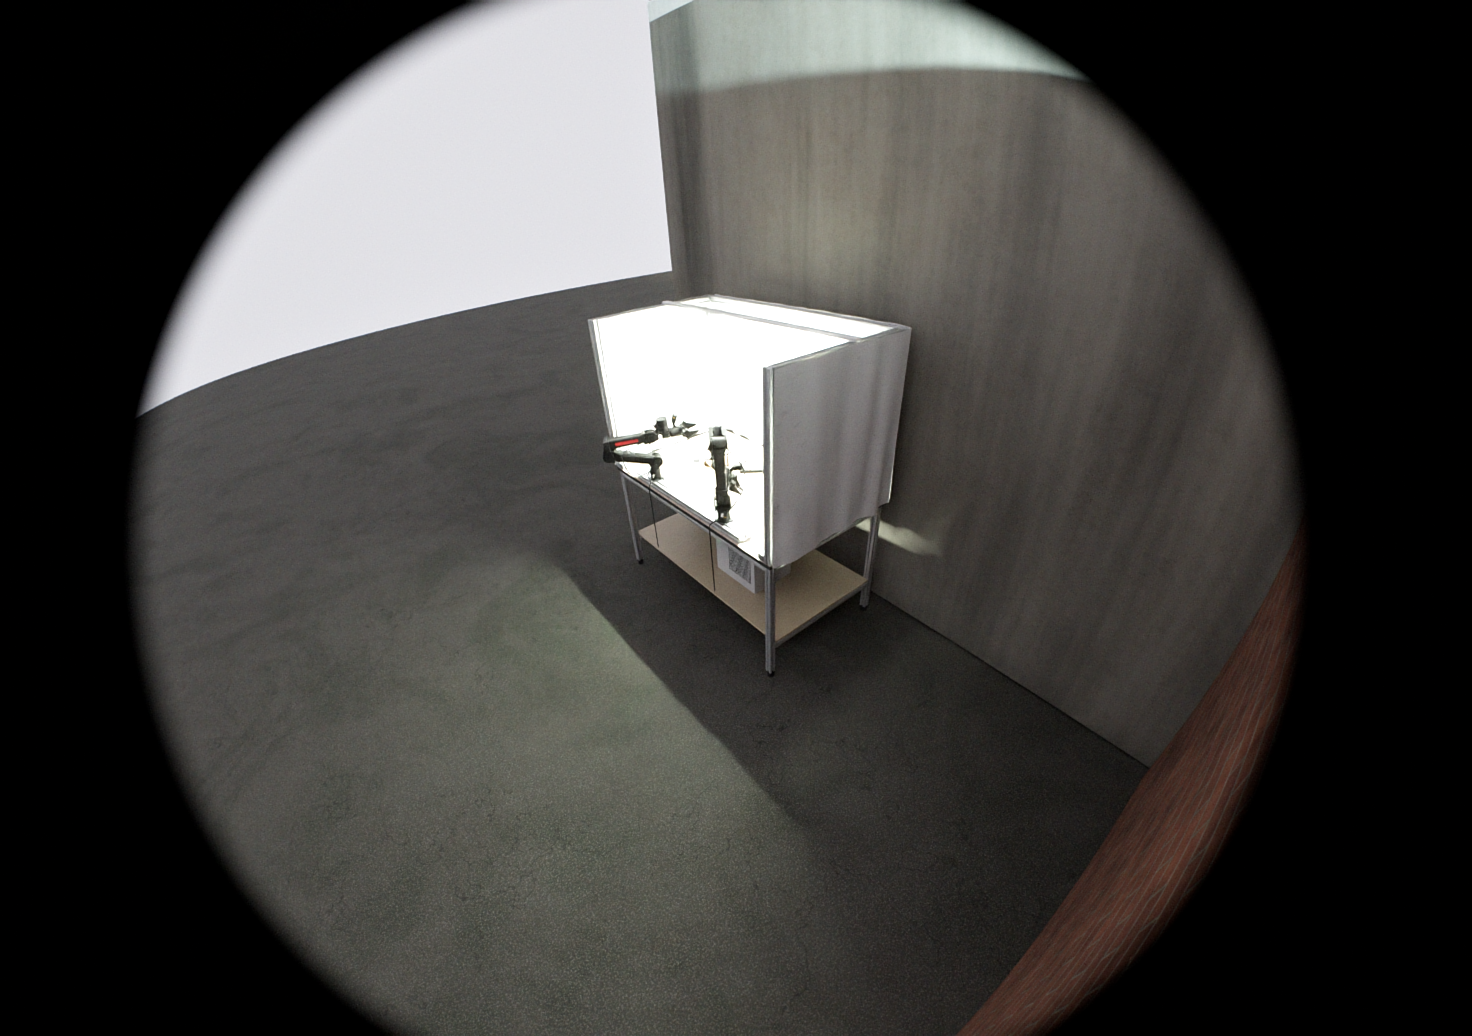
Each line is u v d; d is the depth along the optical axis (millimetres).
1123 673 1996
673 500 2711
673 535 3341
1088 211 1485
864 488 2381
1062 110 1386
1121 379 1624
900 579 2887
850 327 2287
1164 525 1677
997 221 1741
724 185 2763
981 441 2168
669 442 3304
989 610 2468
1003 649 2482
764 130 2384
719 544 2907
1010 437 2052
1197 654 1712
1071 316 1677
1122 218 1410
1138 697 1971
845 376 1961
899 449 2545
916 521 2634
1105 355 1636
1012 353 1907
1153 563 1754
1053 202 1560
